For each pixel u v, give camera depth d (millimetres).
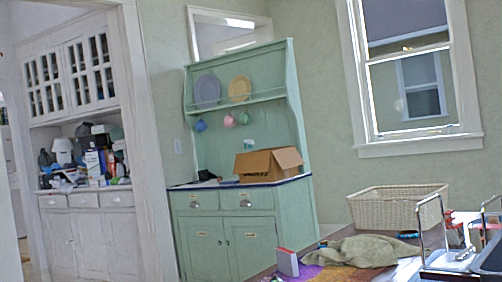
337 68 4369
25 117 4339
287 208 2974
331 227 4561
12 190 7487
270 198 2927
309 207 3168
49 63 3989
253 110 3430
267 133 3378
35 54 4070
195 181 3638
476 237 1319
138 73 3400
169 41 3687
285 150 3031
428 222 1641
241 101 3435
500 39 3558
